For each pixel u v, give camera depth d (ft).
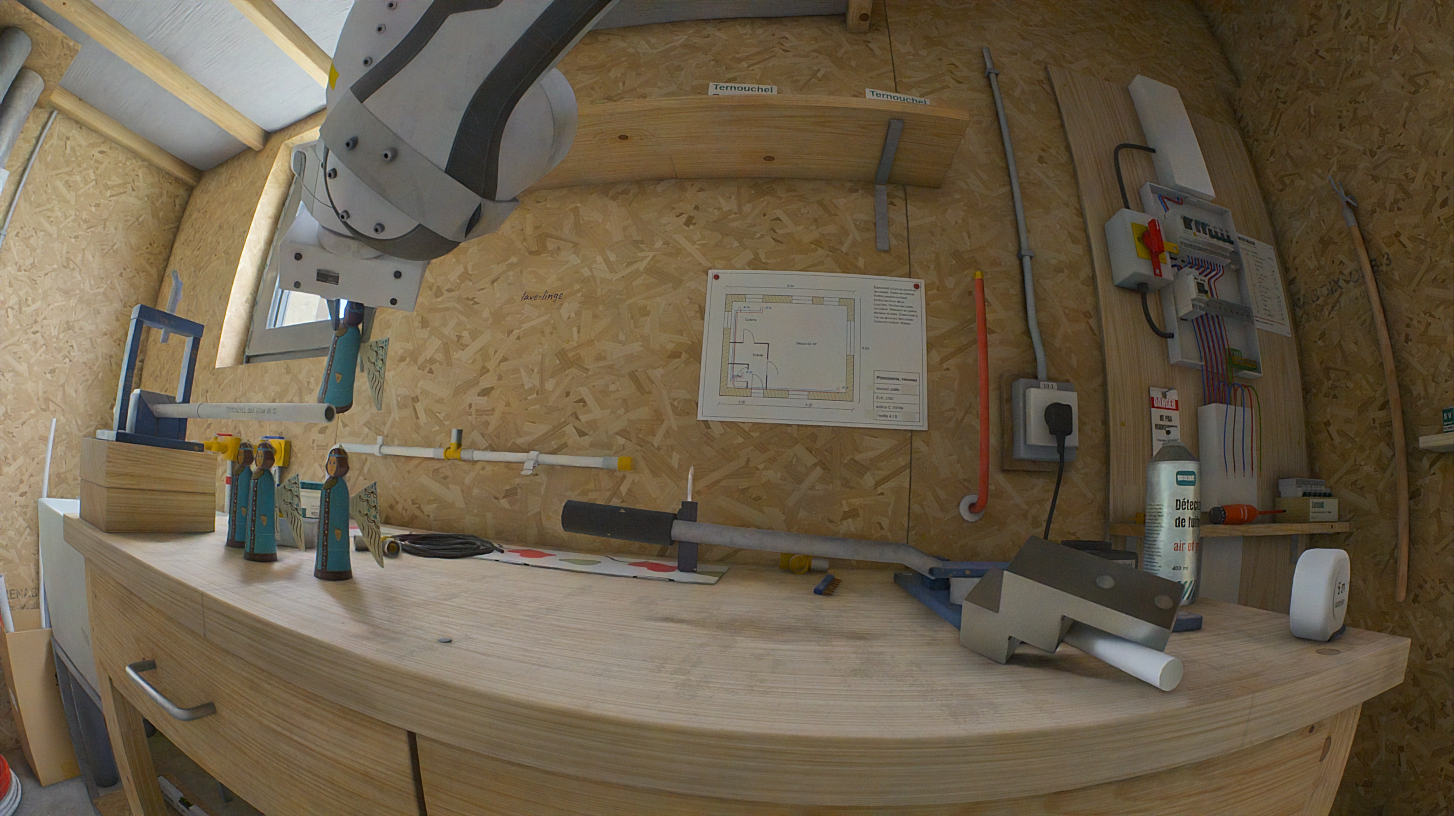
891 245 2.712
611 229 2.846
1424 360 1.271
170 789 1.740
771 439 2.672
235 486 1.298
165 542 1.056
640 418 2.733
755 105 2.163
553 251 2.864
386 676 0.707
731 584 1.933
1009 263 2.654
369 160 0.529
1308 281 2.248
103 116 1.741
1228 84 2.628
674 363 2.744
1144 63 2.700
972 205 2.698
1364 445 1.830
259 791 0.764
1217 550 2.313
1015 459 2.508
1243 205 2.507
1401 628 1.341
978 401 2.606
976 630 0.982
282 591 0.952
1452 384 1.059
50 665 1.502
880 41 2.847
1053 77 2.694
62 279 1.938
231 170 3.378
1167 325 2.484
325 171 0.550
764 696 0.803
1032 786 0.618
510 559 2.016
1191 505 1.408
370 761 0.747
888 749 0.643
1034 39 2.776
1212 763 0.626
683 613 1.390
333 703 0.763
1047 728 0.628
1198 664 0.789
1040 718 0.666
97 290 2.456
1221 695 0.612
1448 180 0.766
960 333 2.643
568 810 0.715
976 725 0.666
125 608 0.855
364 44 0.605
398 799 0.737
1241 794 0.607
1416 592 1.273
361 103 0.500
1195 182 2.383
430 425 2.835
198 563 0.959
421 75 0.495
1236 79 2.625
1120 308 2.538
